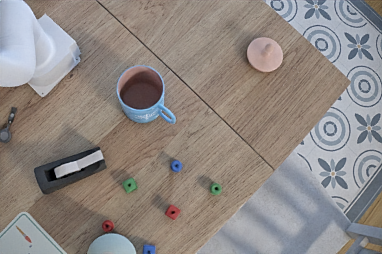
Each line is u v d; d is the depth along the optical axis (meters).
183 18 1.006
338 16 1.808
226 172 0.911
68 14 1.017
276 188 1.183
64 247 0.878
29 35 0.725
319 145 1.662
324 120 1.688
